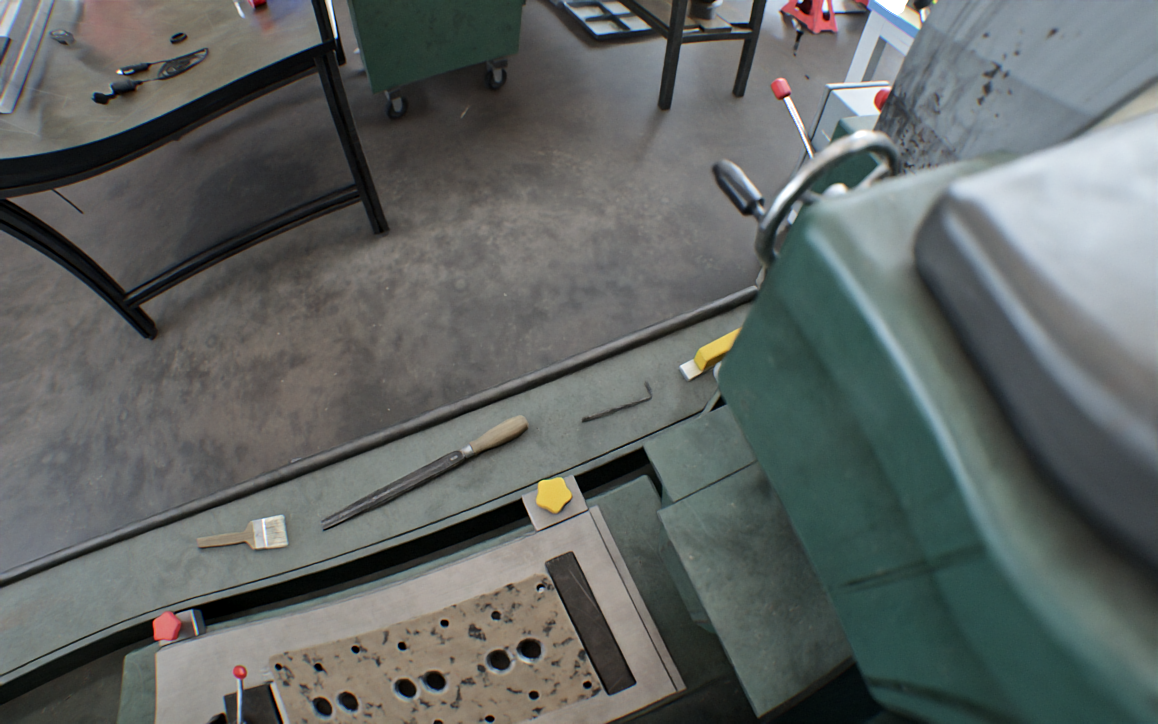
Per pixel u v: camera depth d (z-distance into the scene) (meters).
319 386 1.383
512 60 2.090
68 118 0.908
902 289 0.228
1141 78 0.315
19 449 1.250
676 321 0.943
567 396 0.893
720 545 0.535
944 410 0.204
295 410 1.349
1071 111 0.344
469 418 0.874
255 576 0.733
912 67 0.455
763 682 0.459
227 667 0.606
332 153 1.822
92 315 1.500
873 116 0.618
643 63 2.091
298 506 0.796
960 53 0.398
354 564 0.781
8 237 1.696
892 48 2.446
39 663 0.643
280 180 1.766
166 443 1.284
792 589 0.508
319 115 1.948
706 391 0.898
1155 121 0.216
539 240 1.610
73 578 0.699
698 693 0.780
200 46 1.048
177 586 0.706
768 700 0.448
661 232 1.630
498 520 0.877
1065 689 0.168
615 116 1.898
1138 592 0.159
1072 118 0.344
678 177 1.747
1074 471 0.160
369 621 0.667
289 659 0.540
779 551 0.529
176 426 1.311
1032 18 0.346
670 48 1.670
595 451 0.850
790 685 0.454
